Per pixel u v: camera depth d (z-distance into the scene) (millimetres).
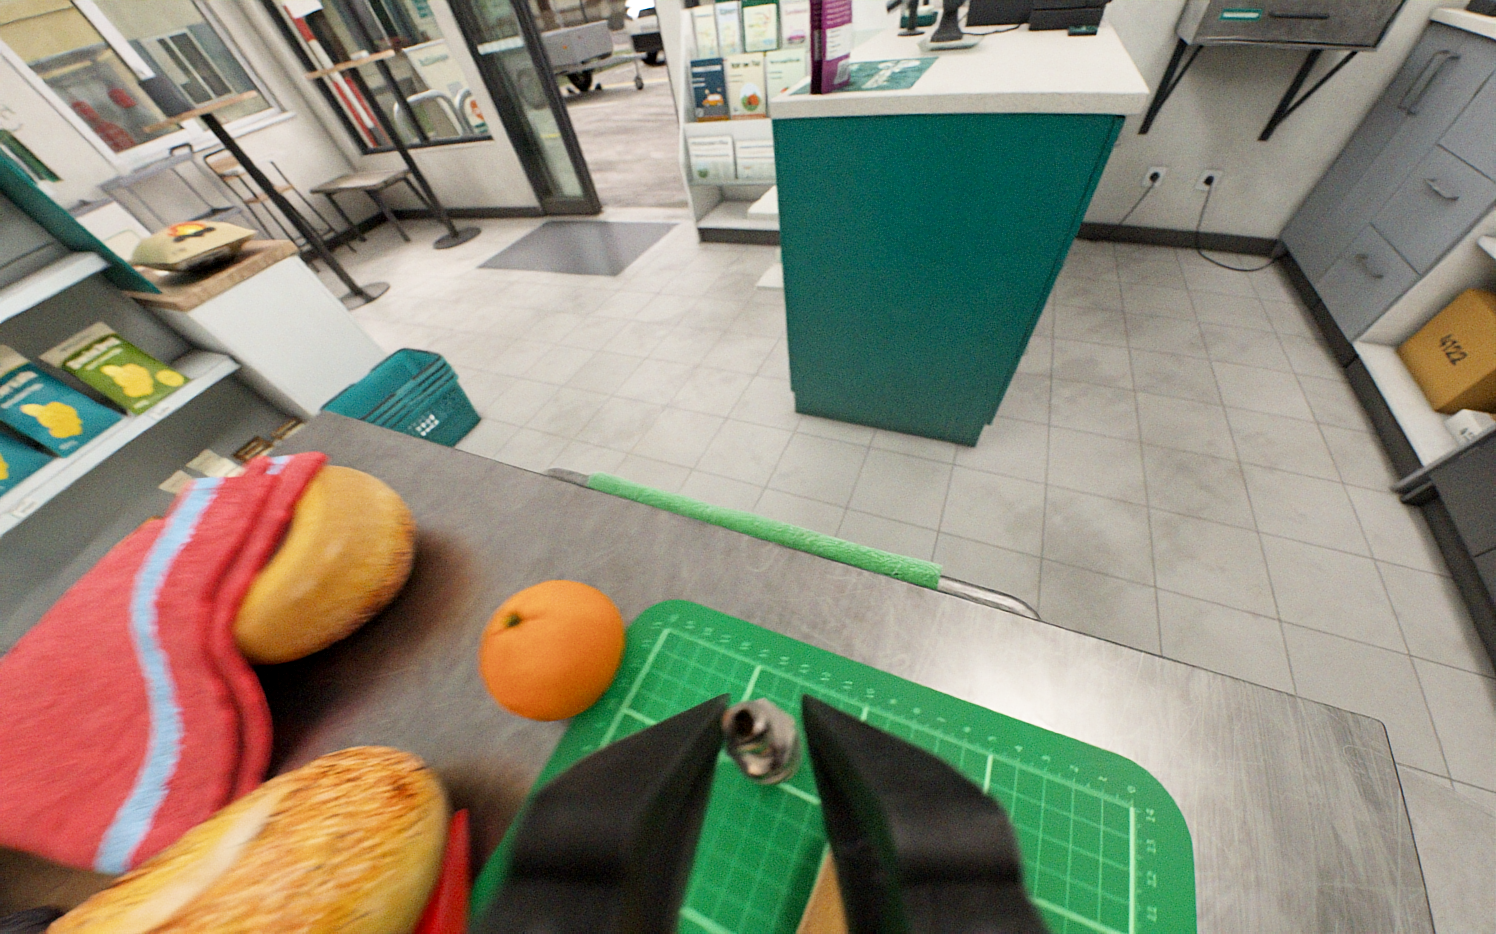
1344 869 122
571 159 2937
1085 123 717
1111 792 141
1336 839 126
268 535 191
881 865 87
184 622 169
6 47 2006
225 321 1258
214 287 1212
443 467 287
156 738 171
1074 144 745
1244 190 1782
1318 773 137
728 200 2734
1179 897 123
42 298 971
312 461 209
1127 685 162
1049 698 163
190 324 1250
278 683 205
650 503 359
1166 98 1589
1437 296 1172
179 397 1242
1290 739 144
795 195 1006
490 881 147
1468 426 1051
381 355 1688
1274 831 130
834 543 314
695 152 2281
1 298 935
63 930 93
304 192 3438
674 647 191
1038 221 862
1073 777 145
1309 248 1636
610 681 171
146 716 183
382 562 204
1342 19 1155
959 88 767
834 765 92
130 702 190
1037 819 140
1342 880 120
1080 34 1022
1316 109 1502
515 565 231
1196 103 1639
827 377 1422
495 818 161
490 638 151
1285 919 118
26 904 155
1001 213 877
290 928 90
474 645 206
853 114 835
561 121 2762
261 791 132
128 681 197
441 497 270
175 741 170
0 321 920
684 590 210
